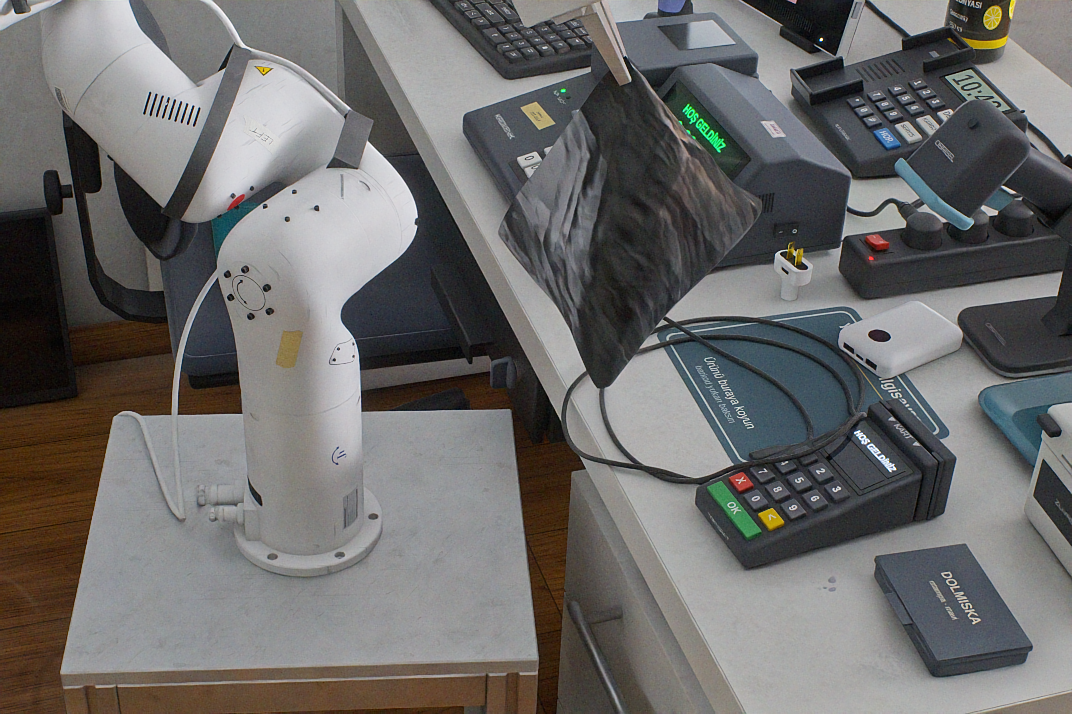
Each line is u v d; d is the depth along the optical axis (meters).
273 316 1.237
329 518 1.366
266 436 1.318
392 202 1.295
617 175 1.106
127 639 1.310
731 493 1.252
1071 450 1.198
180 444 1.511
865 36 2.006
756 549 1.212
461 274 1.741
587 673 1.584
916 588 1.189
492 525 1.436
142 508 1.438
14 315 2.510
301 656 1.302
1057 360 1.434
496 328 1.633
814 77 1.845
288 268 1.215
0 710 2.063
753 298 1.525
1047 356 1.437
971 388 1.422
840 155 1.740
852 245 1.529
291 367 1.270
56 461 2.461
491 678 1.318
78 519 2.358
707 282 1.544
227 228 2.103
